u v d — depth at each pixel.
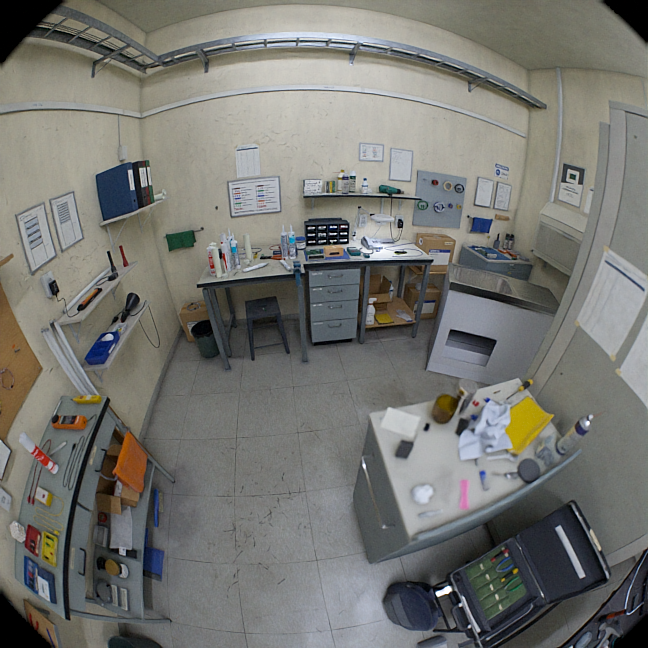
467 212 2.510
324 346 2.563
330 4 1.015
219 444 1.652
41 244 0.689
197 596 0.768
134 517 0.878
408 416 0.831
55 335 0.804
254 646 0.568
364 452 0.966
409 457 0.707
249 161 1.908
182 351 2.452
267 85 1.518
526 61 1.213
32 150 0.419
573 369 0.691
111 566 0.543
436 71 1.547
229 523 1.198
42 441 0.596
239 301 2.687
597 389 0.573
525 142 2.016
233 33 1.102
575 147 1.400
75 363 0.916
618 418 0.465
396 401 2.013
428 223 2.517
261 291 2.672
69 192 0.828
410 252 2.261
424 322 2.917
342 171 2.040
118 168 1.072
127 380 1.531
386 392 2.092
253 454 1.614
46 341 0.734
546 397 0.826
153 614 0.564
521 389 0.872
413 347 2.557
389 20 1.173
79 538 0.403
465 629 0.408
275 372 2.266
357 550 1.110
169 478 1.307
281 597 0.858
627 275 0.431
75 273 1.011
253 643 0.585
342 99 1.699
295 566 1.023
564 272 1.886
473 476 0.632
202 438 1.676
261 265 1.924
